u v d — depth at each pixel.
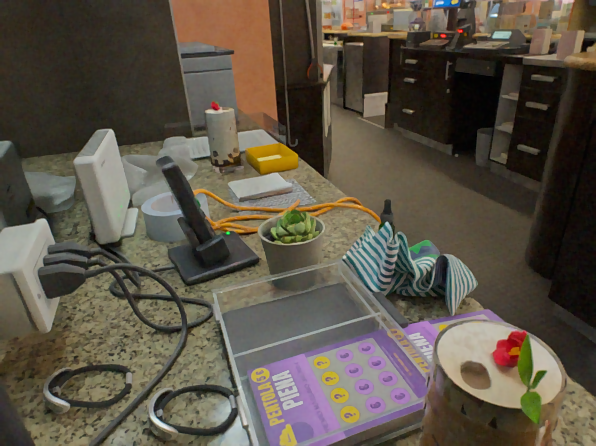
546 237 1.877
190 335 0.485
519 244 2.208
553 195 1.801
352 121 4.979
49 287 0.415
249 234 0.708
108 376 0.434
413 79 3.804
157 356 0.457
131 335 0.490
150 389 0.411
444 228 2.411
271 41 2.183
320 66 2.297
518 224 2.411
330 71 2.824
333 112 5.504
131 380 0.423
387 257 0.484
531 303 1.765
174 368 0.440
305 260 0.529
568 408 0.374
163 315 0.521
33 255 0.408
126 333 0.494
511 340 0.239
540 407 0.195
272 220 0.577
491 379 0.229
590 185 1.374
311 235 0.522
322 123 2.522
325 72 2.750
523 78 2.675
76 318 0.524
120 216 0.712
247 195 0.825
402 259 0.501
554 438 0.348
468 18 3.211
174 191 0.543
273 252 0.524
